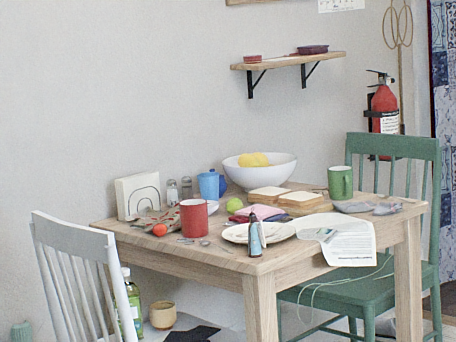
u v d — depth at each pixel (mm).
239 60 3163
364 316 2827
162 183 2979
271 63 3074
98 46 2751
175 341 2563
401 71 3779
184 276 2544
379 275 3020
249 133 3232
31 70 2599
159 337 2620
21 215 2624
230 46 3127
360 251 2506
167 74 2948
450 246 4099
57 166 2693
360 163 3285
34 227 2429
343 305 2887
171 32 2941
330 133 3538
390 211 2631
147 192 2812
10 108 2565
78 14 2689
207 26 3045
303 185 3080
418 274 2791
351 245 2485
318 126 3485
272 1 3246
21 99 2586
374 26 3663
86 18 2710
